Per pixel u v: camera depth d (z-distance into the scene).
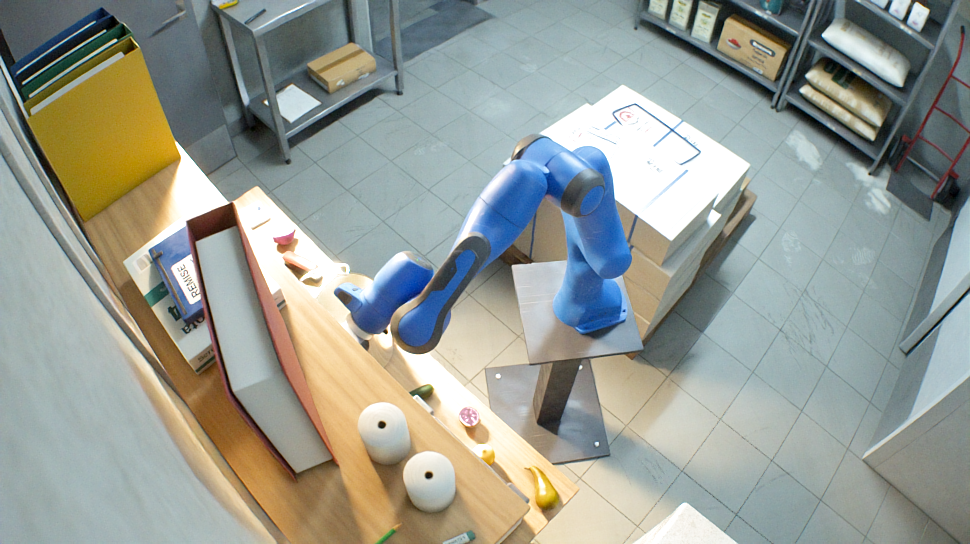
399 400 0.958
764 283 2.831
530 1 4.345
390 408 0.865
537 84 3.689
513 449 1.544
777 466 2.262
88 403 0.354
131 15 2.208
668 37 4.140
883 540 2.018
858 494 2.160
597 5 4.362
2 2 1.651
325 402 0.949
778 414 2.407
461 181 3.160
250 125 3.331
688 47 4.077
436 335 1.119
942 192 3.169
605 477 2.250
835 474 2.224
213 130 2.994
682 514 1.342
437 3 4.280
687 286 2.584
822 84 3.345
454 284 1.112
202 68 2.701
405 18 4.142
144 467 0.391
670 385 2.495
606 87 3.705
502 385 2.467
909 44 3.033
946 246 2.681
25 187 0.601
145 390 0.686
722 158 2.481
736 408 2.428
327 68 3.277
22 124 1.027
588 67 3.830
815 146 3.503
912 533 2.020
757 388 2.485
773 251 2.956
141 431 0.479
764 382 2.503
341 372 0.983
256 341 0.667
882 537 2.027
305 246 1.918
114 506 0.259
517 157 1.222
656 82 3.775
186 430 0.818
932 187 3.372
